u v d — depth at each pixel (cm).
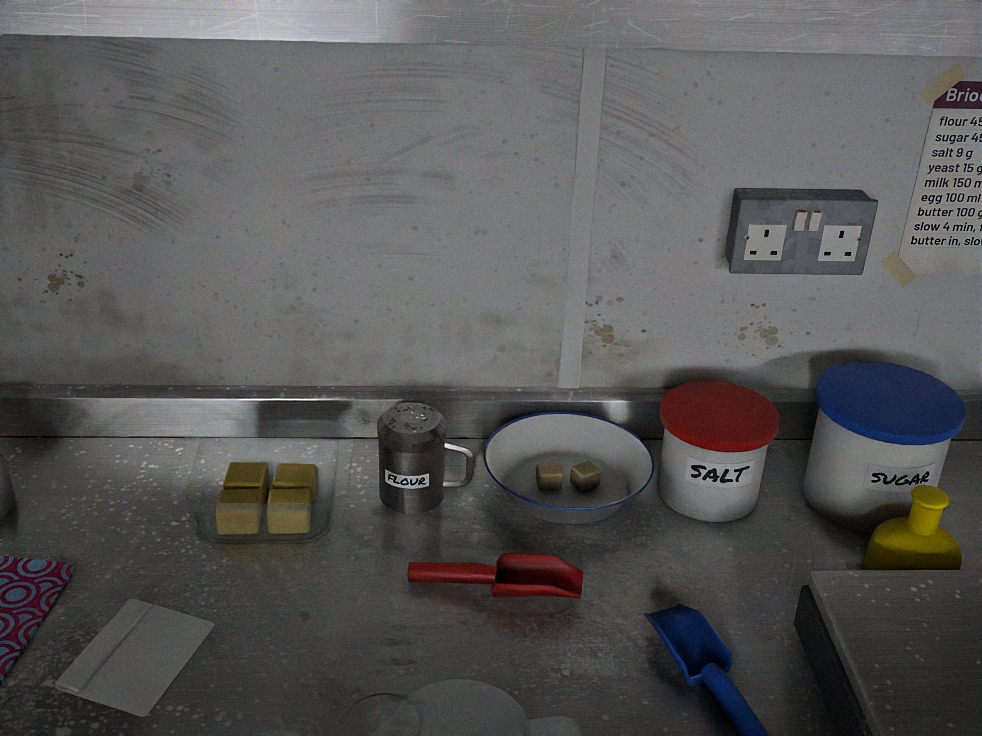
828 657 98.0
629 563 115.5
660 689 100.8
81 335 127.0
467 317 128.1
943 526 122.6
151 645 102.7
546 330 129.4
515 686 100.5
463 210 121.6
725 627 107.9
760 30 83.5
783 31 83.6
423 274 125.2
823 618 100.4
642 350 131.3
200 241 122.0
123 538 116.1
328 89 114.4
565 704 98.9
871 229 120.4
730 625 108.2
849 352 132.8
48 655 101.7
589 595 111.1
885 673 93.0
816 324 130.7
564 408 132.6
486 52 113.3
